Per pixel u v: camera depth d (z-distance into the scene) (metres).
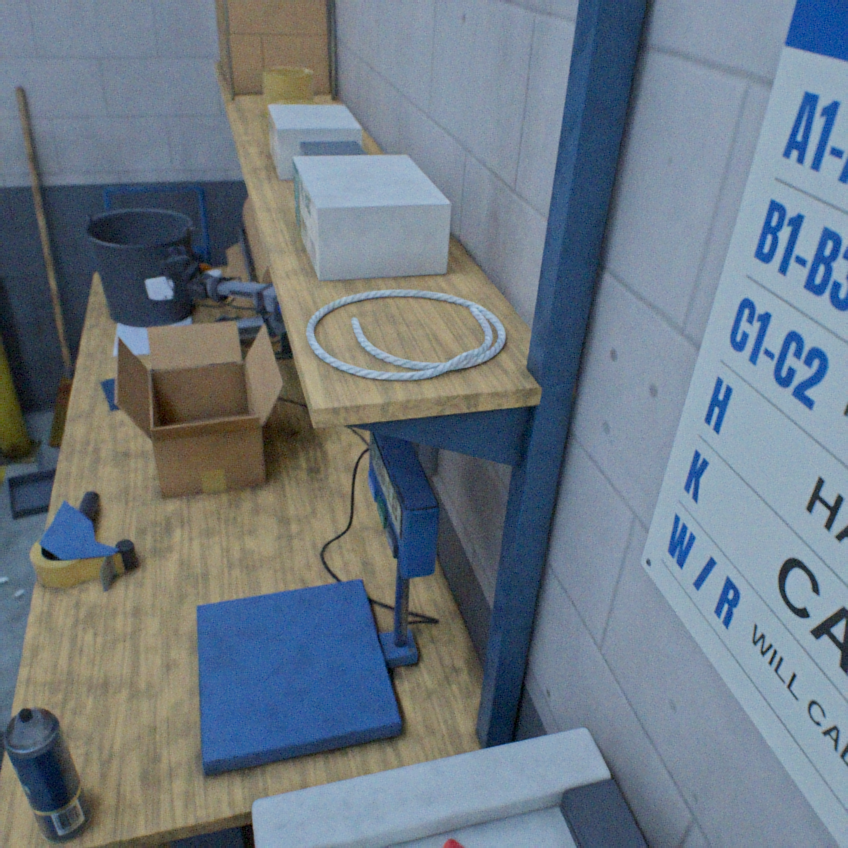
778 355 0.550
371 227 1.022
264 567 1.525
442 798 0.790
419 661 1.354
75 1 2.667
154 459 1.799
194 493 1.699
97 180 3.004
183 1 2.752
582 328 0.813
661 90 0.660
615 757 0.887
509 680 1.124
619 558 0.824
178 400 1.892
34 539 2.796
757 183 0.551
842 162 0.475
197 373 1.867
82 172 2.974
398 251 1.051
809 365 0.522
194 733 1.218
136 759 1.177
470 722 1.259
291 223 1.226
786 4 0.511
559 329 0.806
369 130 1.771
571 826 0.789
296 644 1.322
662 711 0.773
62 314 3.254
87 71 2.793
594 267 0.776
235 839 1.695
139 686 1.285
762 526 0.587
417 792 0.794
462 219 1.203
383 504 1.166
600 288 0.800
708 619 0.669
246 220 2.502
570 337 0.815
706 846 0.719
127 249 2.173
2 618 2.488
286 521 1.641
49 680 1.285
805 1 0.489
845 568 0.510
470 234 1.174
